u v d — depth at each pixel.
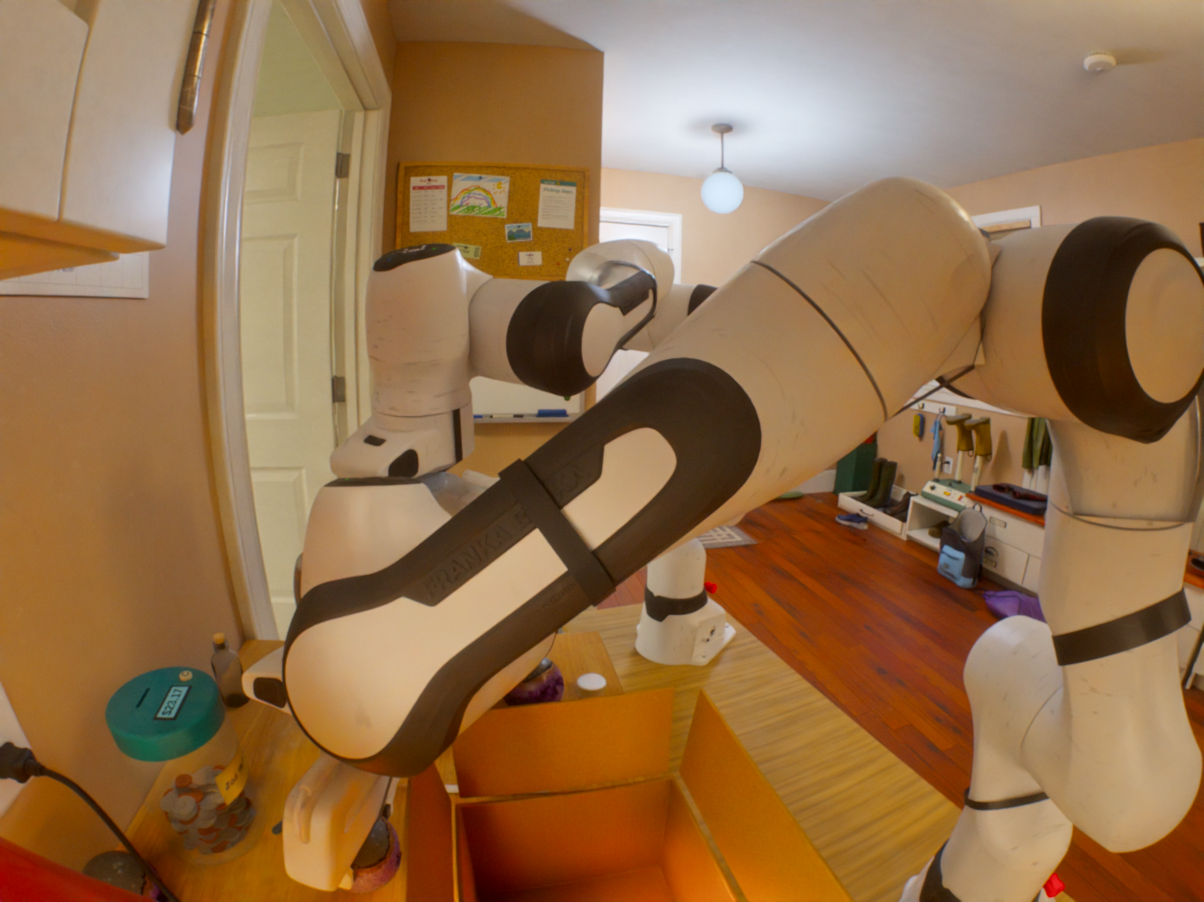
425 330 0.386
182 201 0.512
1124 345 0.152
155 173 0.117
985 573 2.534
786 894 0.211
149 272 0.462
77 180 0.083
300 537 1.741
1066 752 0.244
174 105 0.118
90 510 0.368
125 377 0.432
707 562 2.903
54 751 0.255
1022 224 2.490
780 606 2.376
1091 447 0.237
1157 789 0.176
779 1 1.397
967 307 0.213
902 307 0.205
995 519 2.421
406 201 1.812
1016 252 0.213
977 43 1.354
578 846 0.357
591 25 1.653
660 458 0.192
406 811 0.227
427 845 0.233
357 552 0.298
